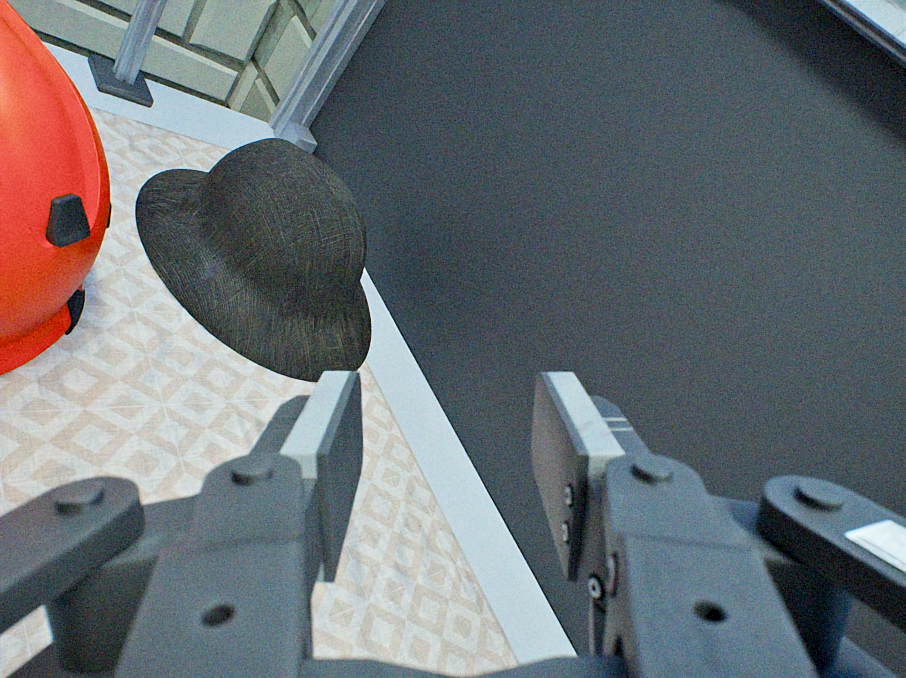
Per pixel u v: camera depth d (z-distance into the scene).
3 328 0.361
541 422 0.112
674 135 0.530
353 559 0.485
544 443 0.108
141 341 0.488
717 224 0.505
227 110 0.833
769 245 0.478
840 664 0.071
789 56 0.471
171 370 0.489
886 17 0.399
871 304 0.434
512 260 0.642
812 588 0.067
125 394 0.448
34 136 0.309
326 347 0.603
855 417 0.439
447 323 0.701
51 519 0.064
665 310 0.532
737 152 0.495
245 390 0.526
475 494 0.640
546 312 0.613
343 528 0.096
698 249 0.515
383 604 0.475
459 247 0.691
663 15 0.538
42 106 0.311
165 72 1.194
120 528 0.066
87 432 0.411
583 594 0.580
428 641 0.480
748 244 0.489
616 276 0.563
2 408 0.385
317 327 0.600
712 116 0.509
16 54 0.302
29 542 0.060
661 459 0.076
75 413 0.414
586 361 0.582
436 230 0.715
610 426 0.100
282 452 0.081
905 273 0.421
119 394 0.445
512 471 0.637
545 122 0.618
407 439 0.626
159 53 1.159
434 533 0.562
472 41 0.684
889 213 0.428
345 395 0.101
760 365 0.481
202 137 0.747
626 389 0.555
